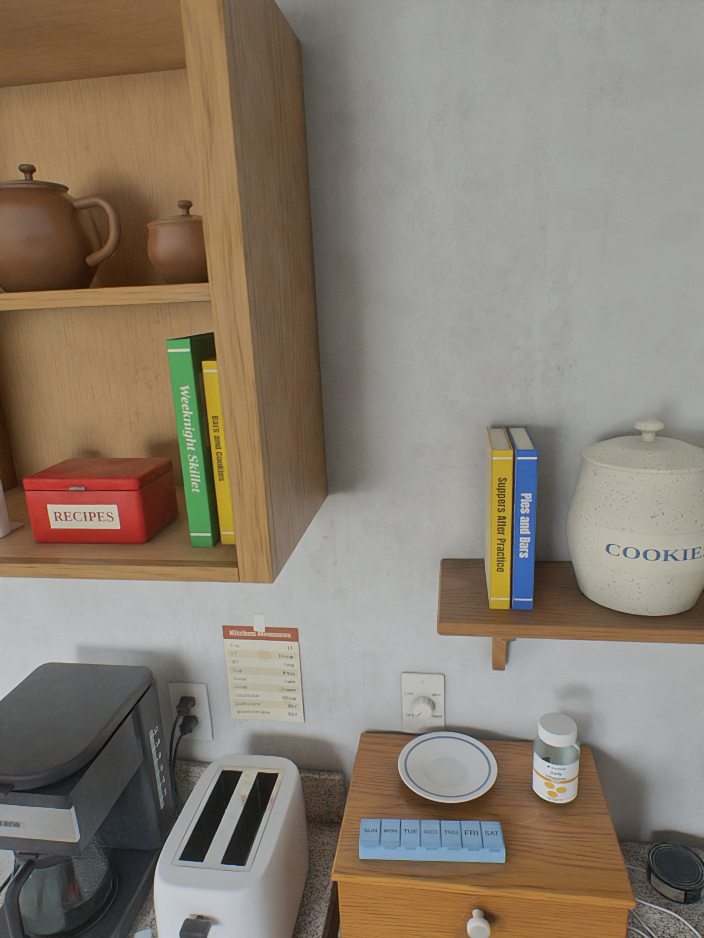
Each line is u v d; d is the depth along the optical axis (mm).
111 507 751
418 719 1055
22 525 845
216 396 701
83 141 878
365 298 887
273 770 990
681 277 823
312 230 872
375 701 1064
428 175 833
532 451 751
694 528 729
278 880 849
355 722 1081
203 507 729
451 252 855
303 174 823
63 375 977
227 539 747
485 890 781
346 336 905
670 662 970
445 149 822
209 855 843
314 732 1098
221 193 578
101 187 891
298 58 798
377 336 899
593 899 762
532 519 773
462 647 1013
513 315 865
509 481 764
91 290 671
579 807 895
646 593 757
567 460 908
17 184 720
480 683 1026
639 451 753
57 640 1123
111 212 727
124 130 866
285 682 1077
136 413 977
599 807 893
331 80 819
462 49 788
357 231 864
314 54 813
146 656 1105
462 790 916
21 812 805
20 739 860
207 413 708
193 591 1056
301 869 966
